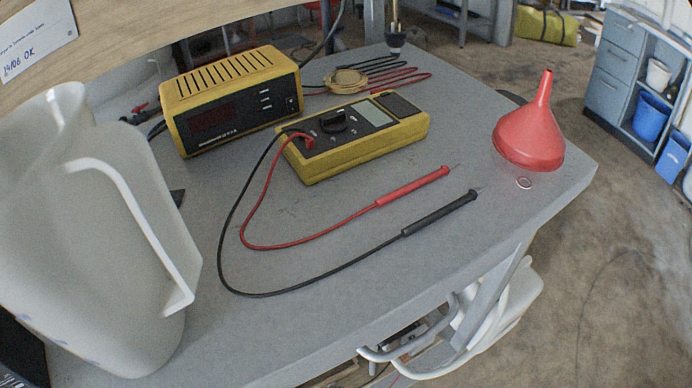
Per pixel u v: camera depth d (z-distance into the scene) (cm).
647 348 90.2
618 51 148.0
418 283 29.6
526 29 290.2
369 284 29.9
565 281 118.9
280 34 313.0
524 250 55.6
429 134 44.0
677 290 103.4
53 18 30.1
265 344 26.4
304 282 29.9
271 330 27.2
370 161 40.8
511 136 39.1
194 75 43.1
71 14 31.6
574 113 202.0
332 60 61.0
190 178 40.8
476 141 42.7
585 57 279.2
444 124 45.4
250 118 43.7
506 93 62.4
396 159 40.9
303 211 36.1
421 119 40.5
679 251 117.4
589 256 125.2
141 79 203.2
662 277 110.3
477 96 50.5
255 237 34.0
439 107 48.4
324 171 38.1
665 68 135.2
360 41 285.3
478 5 277.2
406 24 317.0
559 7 433.4
